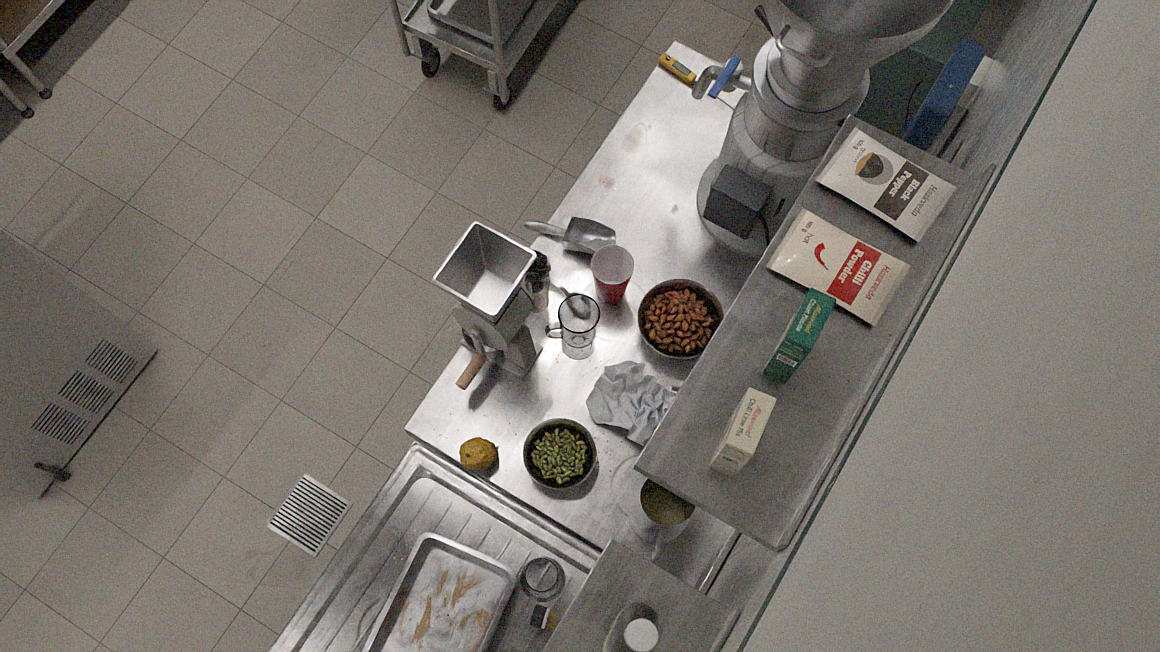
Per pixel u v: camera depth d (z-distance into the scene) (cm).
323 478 235.7
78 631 224.7
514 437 146.4
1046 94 91.1
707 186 156.7
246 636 223.9
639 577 91.8
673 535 133.0
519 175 261.8
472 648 135.1
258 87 271.9
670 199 159.1
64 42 277.6
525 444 141.9
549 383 149.1
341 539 230.8
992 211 81.7
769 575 84.4
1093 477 30.3
